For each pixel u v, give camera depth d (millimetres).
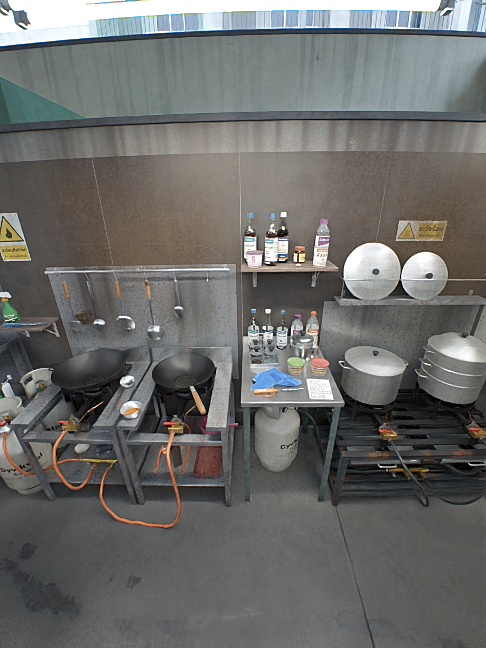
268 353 1700
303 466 2022
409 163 1524
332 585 1369
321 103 2590
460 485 1696
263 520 1677
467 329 1944
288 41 2396
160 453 1909
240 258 1770
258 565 1459
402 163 1525
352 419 1803
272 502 1780
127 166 1559
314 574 1415
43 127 1470
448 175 1543
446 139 1469
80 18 717
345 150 1507
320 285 1835
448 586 1339
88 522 1668
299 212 1648
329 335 1985
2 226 1706
